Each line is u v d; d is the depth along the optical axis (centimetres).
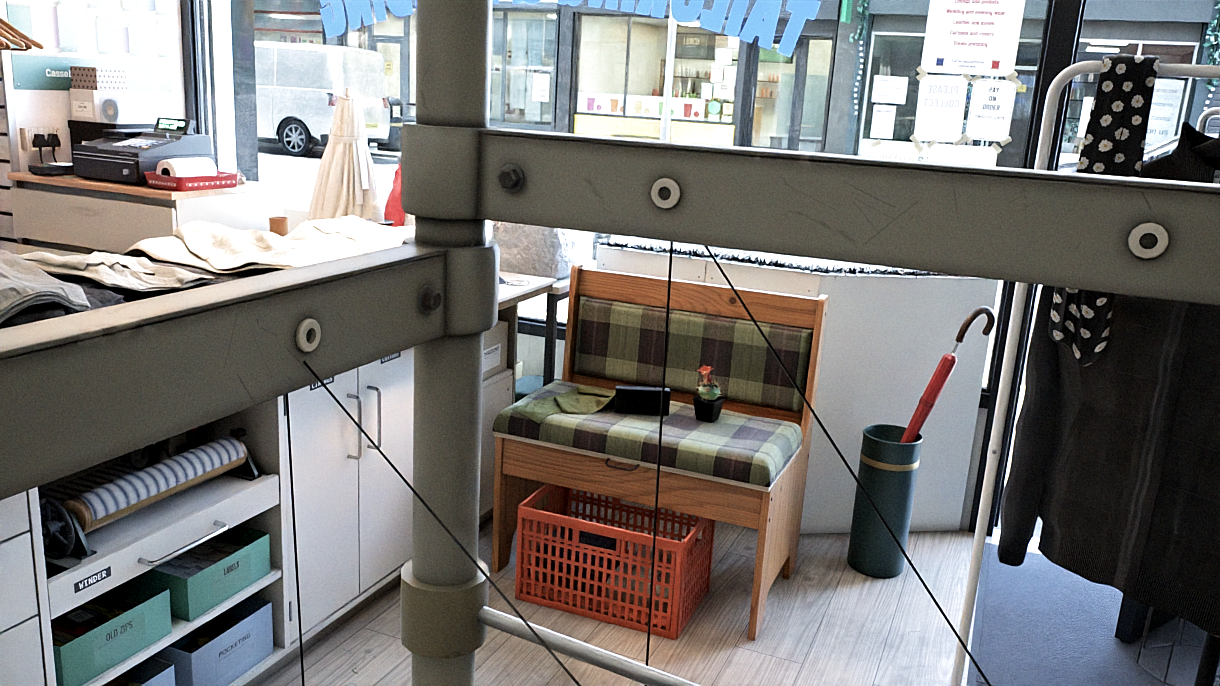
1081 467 175.9
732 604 294.9
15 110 378.6
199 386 24.6
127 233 360.3
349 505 259.2
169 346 23.5
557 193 32.9
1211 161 157.2
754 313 307.5
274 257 227.2
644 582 273.9
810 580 312.3
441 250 33.8
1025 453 183.7
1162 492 164.2
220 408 25.3
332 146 368.2
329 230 292.2
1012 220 27.7
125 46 418.5
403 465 280.1
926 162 29.0
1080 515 177.0
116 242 363.4
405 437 278.9
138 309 23.5
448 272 34.3
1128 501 169.2
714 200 30.8
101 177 364.1
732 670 261.3
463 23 32.8
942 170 28.1
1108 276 27.0
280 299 26.8
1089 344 166.0
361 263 30.7
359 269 29.8
